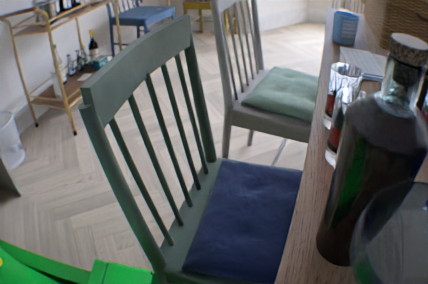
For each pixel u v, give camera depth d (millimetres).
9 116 1706
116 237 1224
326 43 887
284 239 651
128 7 2538
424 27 781
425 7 739
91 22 2326
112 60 465
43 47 1886
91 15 2297
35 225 1237
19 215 1274
